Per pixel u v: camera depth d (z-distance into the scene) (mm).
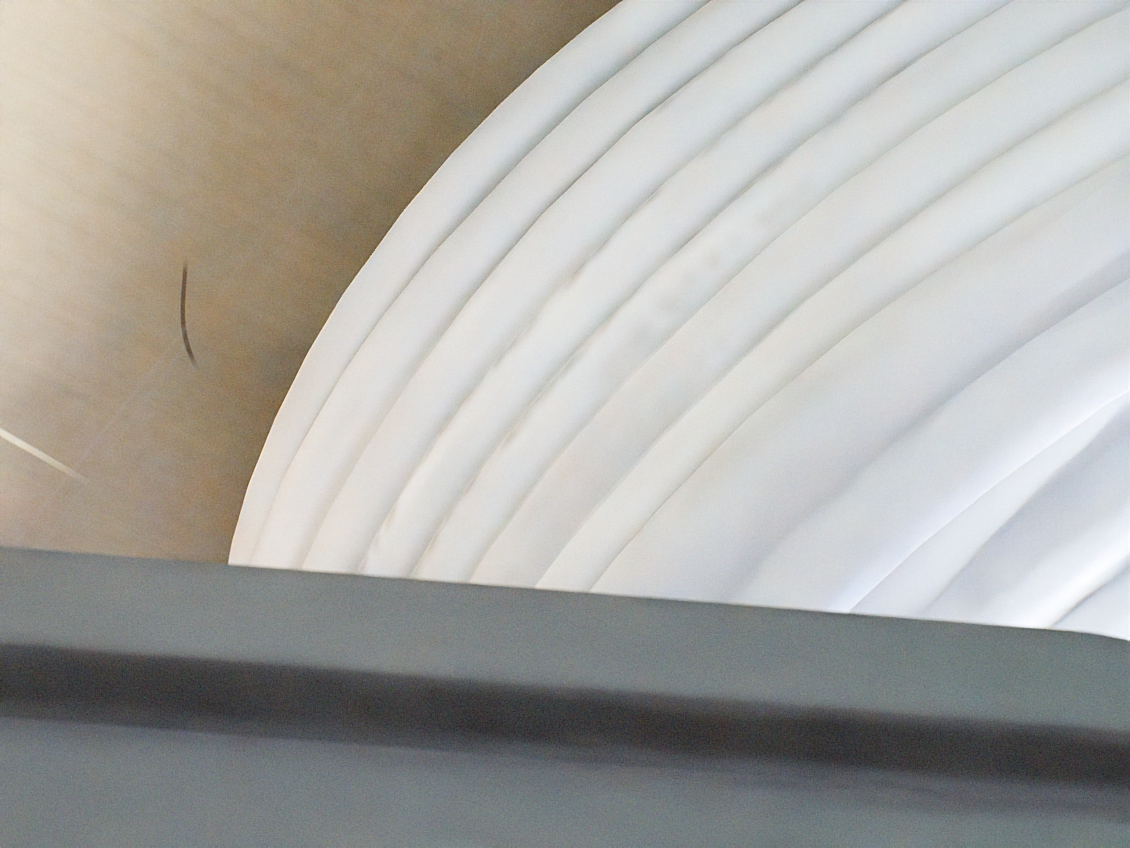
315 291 155
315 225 152
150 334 154
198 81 144
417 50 147
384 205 153
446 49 147
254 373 158
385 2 144
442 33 146
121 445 158
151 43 141
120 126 144
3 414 154
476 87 149
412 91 148
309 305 156
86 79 141
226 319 155
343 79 146
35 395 154
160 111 144
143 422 158
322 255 154
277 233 152
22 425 155
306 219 152
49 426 156
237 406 159
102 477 159
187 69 143
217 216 150
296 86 146
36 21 138
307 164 149
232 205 150
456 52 148
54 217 146
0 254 147
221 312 154
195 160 147
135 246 149
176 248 150
